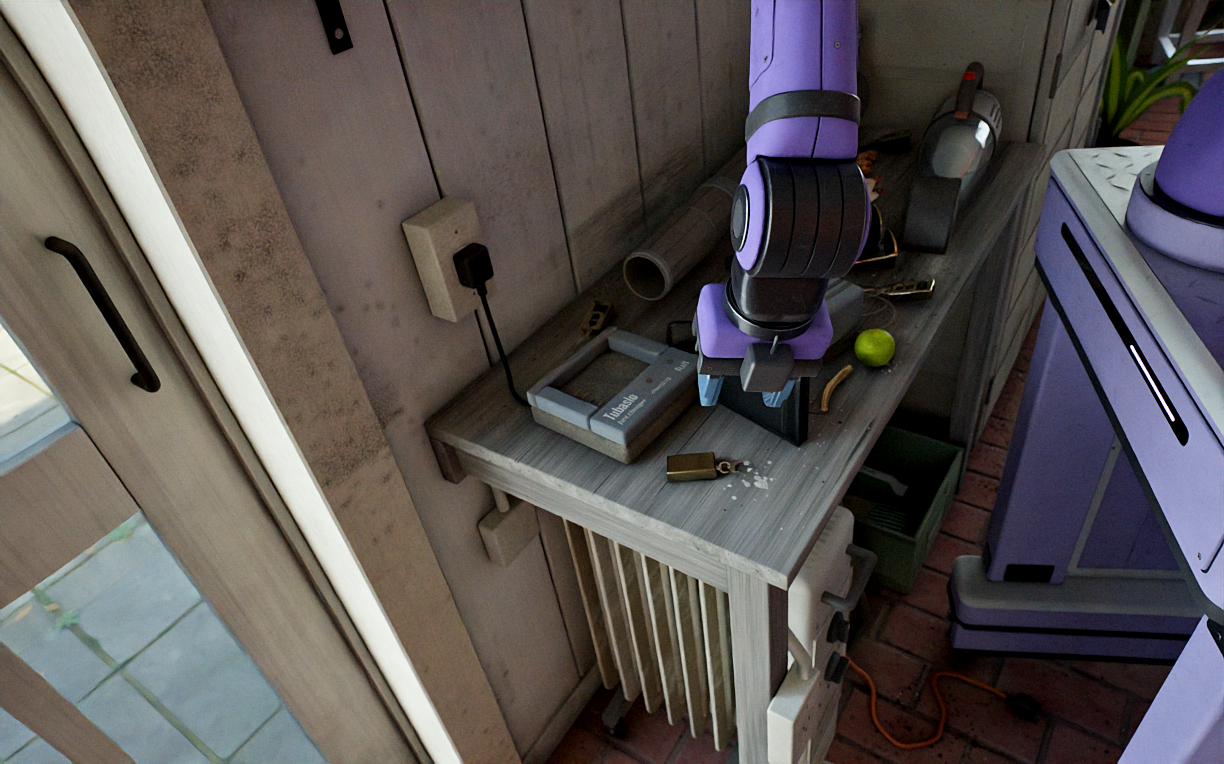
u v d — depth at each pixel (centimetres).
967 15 125.9
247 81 62.7
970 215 111.4
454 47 79.0
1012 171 120.6
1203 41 349.7
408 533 89.2
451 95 80.4
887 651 146.5
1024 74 126.3
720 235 102.8
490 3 81.4
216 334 67.7
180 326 71.1
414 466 90.5
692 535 71.1
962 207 113.5
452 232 80.1
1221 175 65.2
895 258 99.6
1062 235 86.3
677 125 117.7
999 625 132.7
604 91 101.0
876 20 134.4
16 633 69.5
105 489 70.9
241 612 87.1
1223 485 54.4
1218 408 55.5
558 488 80.3
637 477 77.9
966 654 139.6
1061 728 130.9
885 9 132.5
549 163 95.8
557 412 81.5
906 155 130.0
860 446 77.5
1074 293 83.0
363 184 74.5
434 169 81.6
